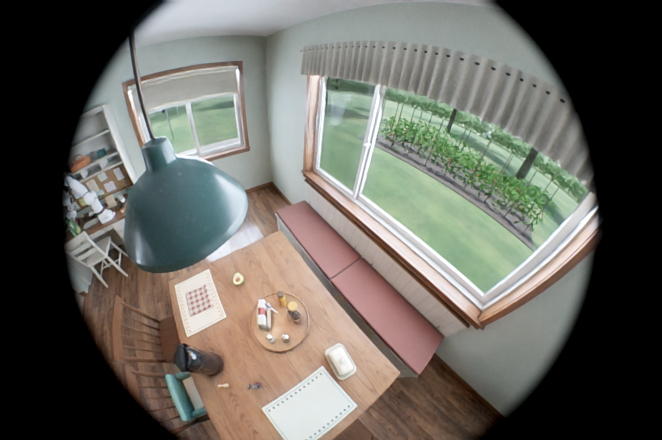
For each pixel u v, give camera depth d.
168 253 0.273
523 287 0.667
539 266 0.602
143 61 0.947
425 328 1.230
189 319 0.822
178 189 0.289
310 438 0.489
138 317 1.188
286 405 0.604
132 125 1.249
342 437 0.640
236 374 0.676
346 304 1.472
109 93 0.853
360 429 0.682
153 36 0.732
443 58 0.564
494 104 0.499
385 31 0.737
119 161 1.220
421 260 1.286
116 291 1.268
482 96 0.526
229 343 0.790
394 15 0.643
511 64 0.388
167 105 1.453
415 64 0.672
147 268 0.261
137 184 0.265
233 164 2.531
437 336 1.174
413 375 1.000
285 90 1.785
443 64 0.581
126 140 1.276
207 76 1.575
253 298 1.021
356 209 1.659
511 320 0.706
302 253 1.915
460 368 1.121
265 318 0.838
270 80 1.966
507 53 0.376
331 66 1.098
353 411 0.611
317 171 2.064
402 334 1.195
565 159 0.325
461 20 0.435
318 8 0.828
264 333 0.844
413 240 1.365
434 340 1.150
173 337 0.908
